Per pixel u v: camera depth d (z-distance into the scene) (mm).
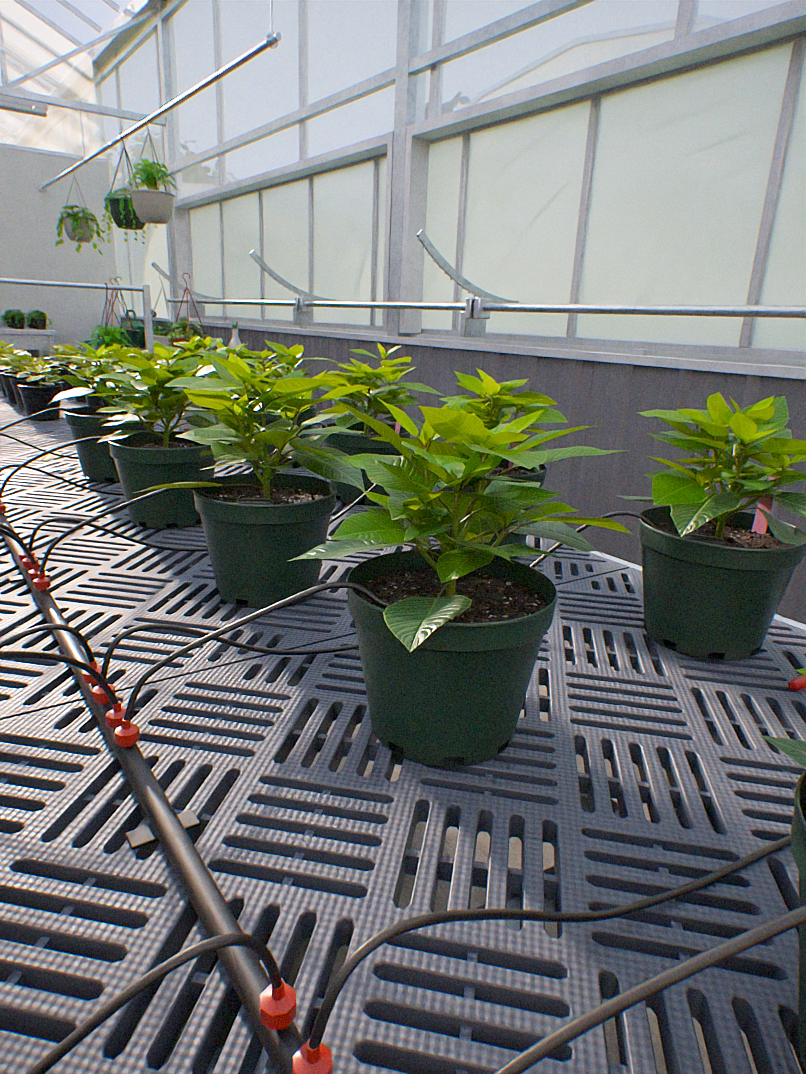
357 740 579
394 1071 328
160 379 1045
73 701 622
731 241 2240
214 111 5098
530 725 611
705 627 730
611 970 384
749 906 435
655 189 2430
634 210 2506
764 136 2120
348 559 1007
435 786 538
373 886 432
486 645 496
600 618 841
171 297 6340
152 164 4374
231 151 4959
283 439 779
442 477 501
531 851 466
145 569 942
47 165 6963
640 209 2487
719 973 385
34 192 6961
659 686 694
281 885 430
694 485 712
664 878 449
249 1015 338
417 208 3370
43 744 566
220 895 399
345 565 983
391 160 3403
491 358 3023
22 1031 353
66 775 522
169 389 1070
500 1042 353
